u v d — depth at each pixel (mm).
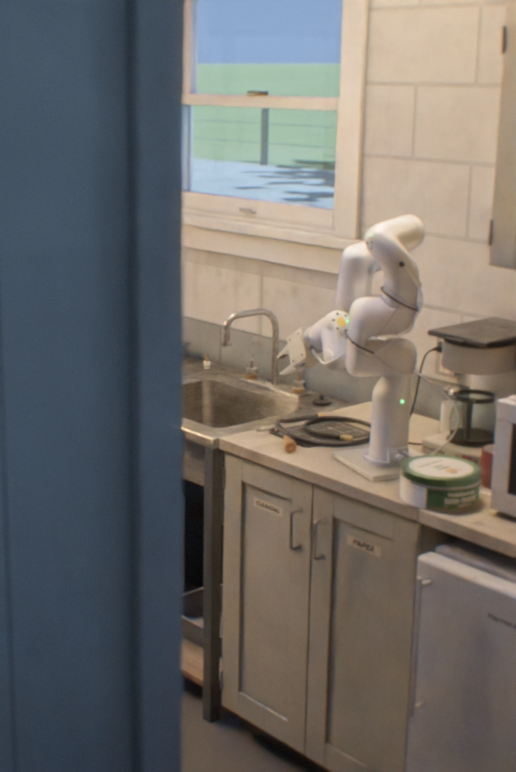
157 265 1229
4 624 1225
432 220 3420
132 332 1241
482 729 2698
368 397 3722
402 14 3388
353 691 3119
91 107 1165
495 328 3142
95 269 1206
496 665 2637
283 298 3950
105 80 1168
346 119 3591
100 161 1183
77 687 1301
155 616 1324
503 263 2868
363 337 2971
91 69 1156
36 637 1253
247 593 3397
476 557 2747
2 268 1141
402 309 2952
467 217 3325
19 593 1229
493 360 3045
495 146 3216
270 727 3398
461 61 3258
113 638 1318
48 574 1246
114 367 1244
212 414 4061
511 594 2578
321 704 3213
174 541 1319
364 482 2996
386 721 3030
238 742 3534
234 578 3419
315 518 3116
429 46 3333
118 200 1206
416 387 3366
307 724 3270
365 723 3102
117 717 1345
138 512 1284
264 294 4019
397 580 2923
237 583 3412
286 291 3934
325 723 3213
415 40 3367
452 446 3140
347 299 3059
